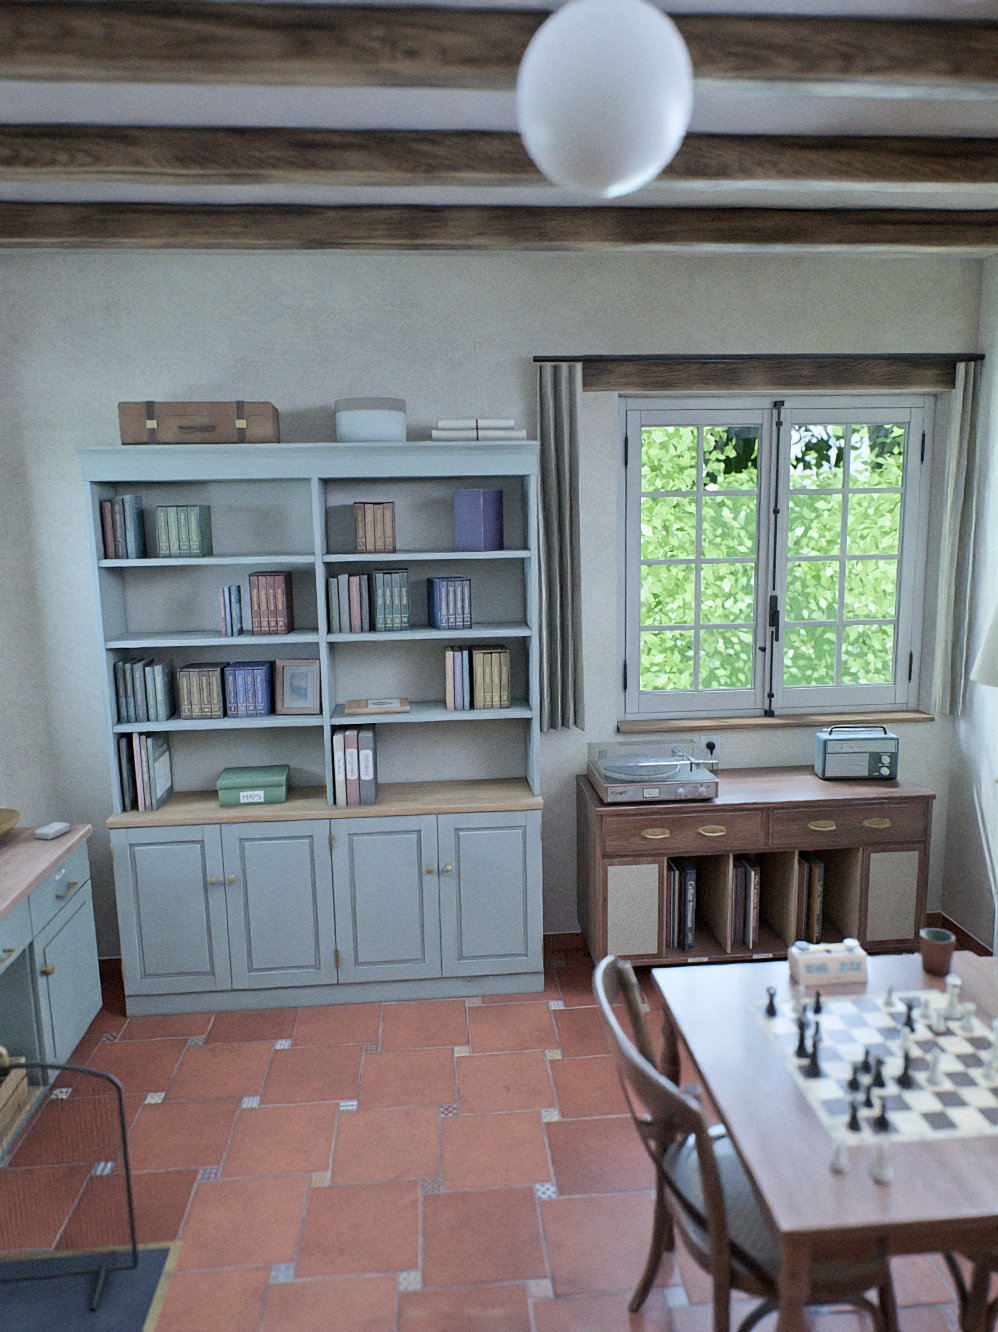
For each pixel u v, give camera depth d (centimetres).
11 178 223.5
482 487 350.5
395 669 359.0
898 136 236.2
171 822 328.5
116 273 329.8
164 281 331.6
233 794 339.2
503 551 331.6
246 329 336.6
